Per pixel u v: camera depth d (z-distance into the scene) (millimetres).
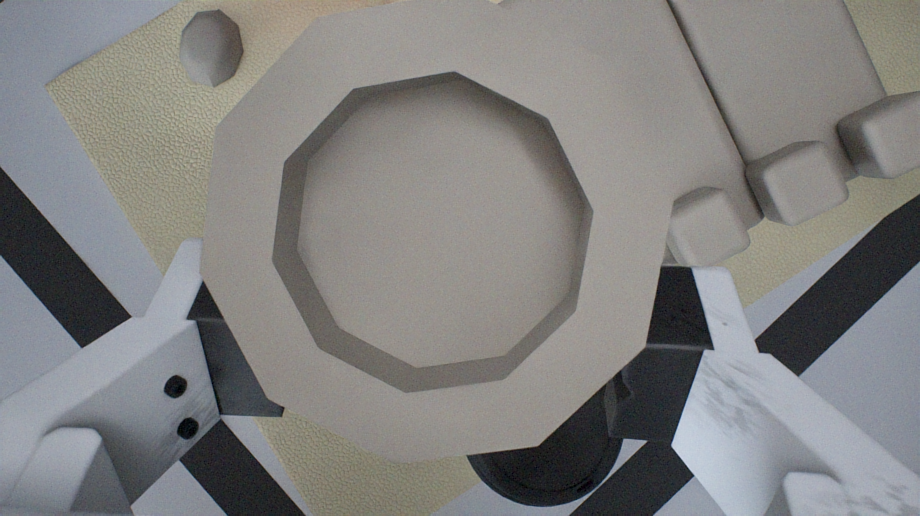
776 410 82
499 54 78
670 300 96
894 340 418
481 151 89
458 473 407
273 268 83
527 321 91
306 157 89
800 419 81
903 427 416
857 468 76
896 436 416
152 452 93
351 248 92
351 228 92
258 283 83
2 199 412
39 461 74
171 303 93
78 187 413
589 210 83
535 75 78
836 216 418
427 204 91
